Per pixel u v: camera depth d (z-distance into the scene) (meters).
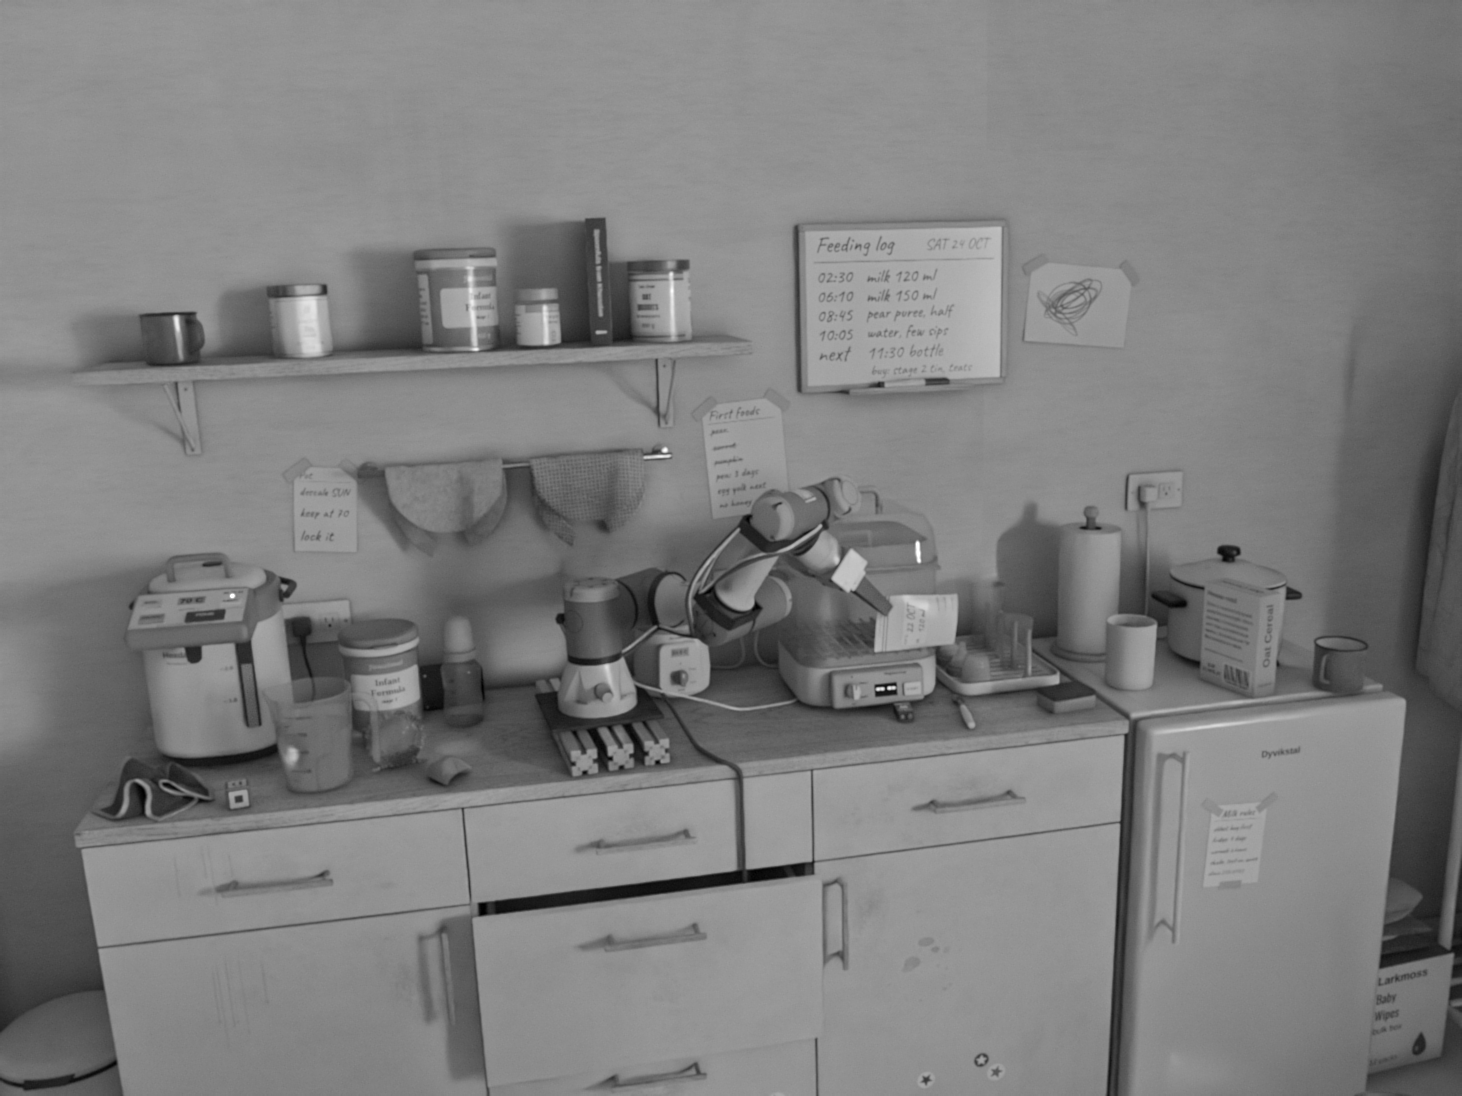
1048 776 2.040
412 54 2.049
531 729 2.082
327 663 2.231
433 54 2.055
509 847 1.874
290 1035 1.866
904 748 1.970
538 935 1.855
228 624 1.827
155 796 1.786
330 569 2.197
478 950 1.840
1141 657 2.161
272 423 2.126
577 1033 1.902
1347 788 2.120
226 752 1.952
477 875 1.873
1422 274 2.519
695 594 1.867
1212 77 2.339
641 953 1.895
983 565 2.453
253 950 1.826
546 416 2.219
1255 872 2.116
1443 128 2.461
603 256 2.021
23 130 1.954
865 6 2.182
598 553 2.290
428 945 1.881
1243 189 2.400
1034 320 2.366
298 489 2.156
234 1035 1.848
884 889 2.021
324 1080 1.892
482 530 2.214
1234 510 2.543
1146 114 2.328
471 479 2.137
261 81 2.010
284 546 2.173
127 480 2.097
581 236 2.166
